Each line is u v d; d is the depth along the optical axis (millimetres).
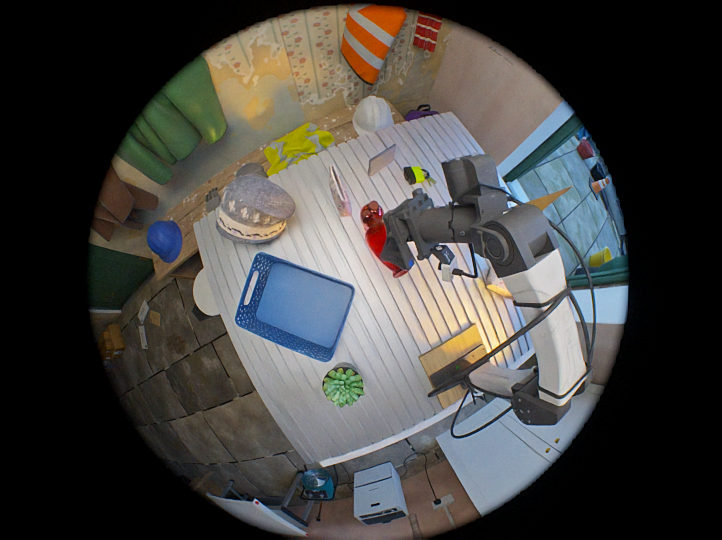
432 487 1036
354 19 382
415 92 1087
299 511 1118
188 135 525
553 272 171
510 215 192
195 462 1230
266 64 546
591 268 1207
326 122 1016
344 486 1253
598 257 1263
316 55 607
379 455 1288
